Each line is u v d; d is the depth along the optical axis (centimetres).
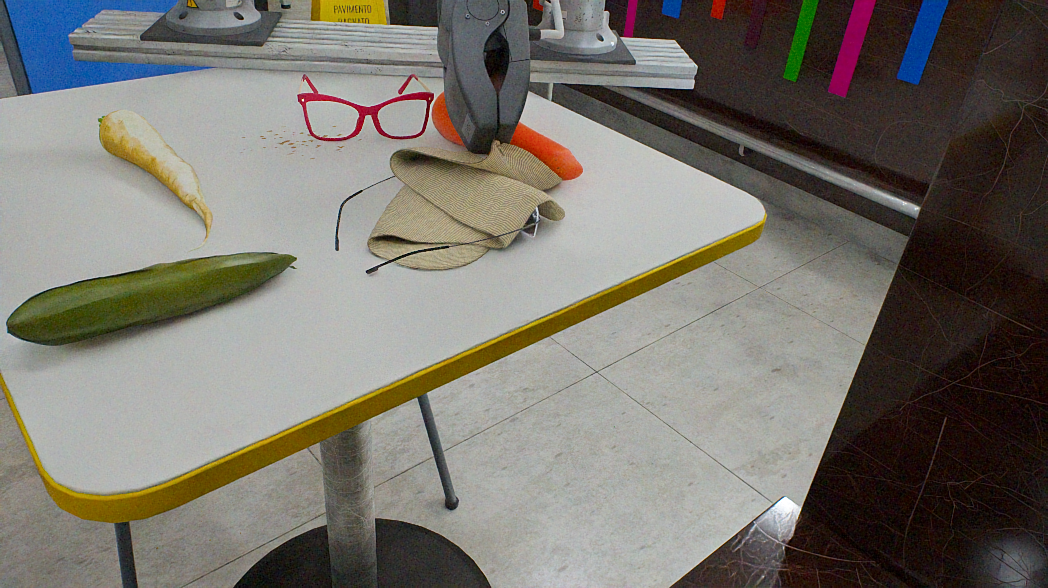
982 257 61.7
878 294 204.1
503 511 134.2
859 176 218.4
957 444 68.1
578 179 73.0
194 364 46.9
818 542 79.2
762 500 140.9
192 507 129.9
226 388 45.3
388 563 120.1
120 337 48.5
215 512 129.4
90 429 41.8
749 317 190.4
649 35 259.4
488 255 60.2
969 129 59.5
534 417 154.6
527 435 150.2
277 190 66.5
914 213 200.5
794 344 182.3
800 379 171.4
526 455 145.8
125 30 90.4
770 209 241.8
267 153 72.5
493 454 145.3
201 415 43.3
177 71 124.0
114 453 40.5
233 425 42.9
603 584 123.5
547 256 60.7
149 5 119.4
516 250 61.1
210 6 89.5
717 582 74.2
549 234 63.7
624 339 178.9
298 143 75.0
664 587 123.9
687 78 97.3
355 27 98.6
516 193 61.8
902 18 196.9
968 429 66.9
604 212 67.7
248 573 118.4
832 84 215.6
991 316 62.6
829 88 216.6
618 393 162.7
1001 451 65.3
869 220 221.0
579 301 56.1
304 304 52.9
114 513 38.9
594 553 128.3
